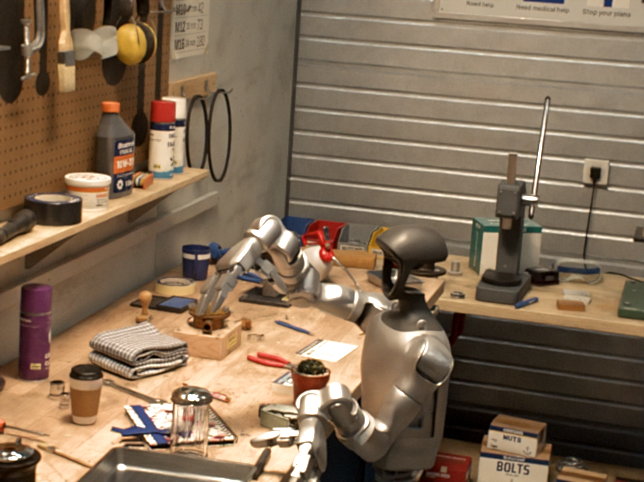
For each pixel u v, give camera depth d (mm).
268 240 2765
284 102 5139
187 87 4085
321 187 5308
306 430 2559
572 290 4613
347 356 3394
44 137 3211
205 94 4242
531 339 5202
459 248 5212
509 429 4631
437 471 4586
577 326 4317
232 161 4629
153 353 3140
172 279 3931
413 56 5132
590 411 5193
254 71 4749
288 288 2898
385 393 2805
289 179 5318
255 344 3443
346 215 5302
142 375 3127
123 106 3632
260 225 2772
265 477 2615
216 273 2765
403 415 2712
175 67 4028
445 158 5167
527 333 5202
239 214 4768
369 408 2874
